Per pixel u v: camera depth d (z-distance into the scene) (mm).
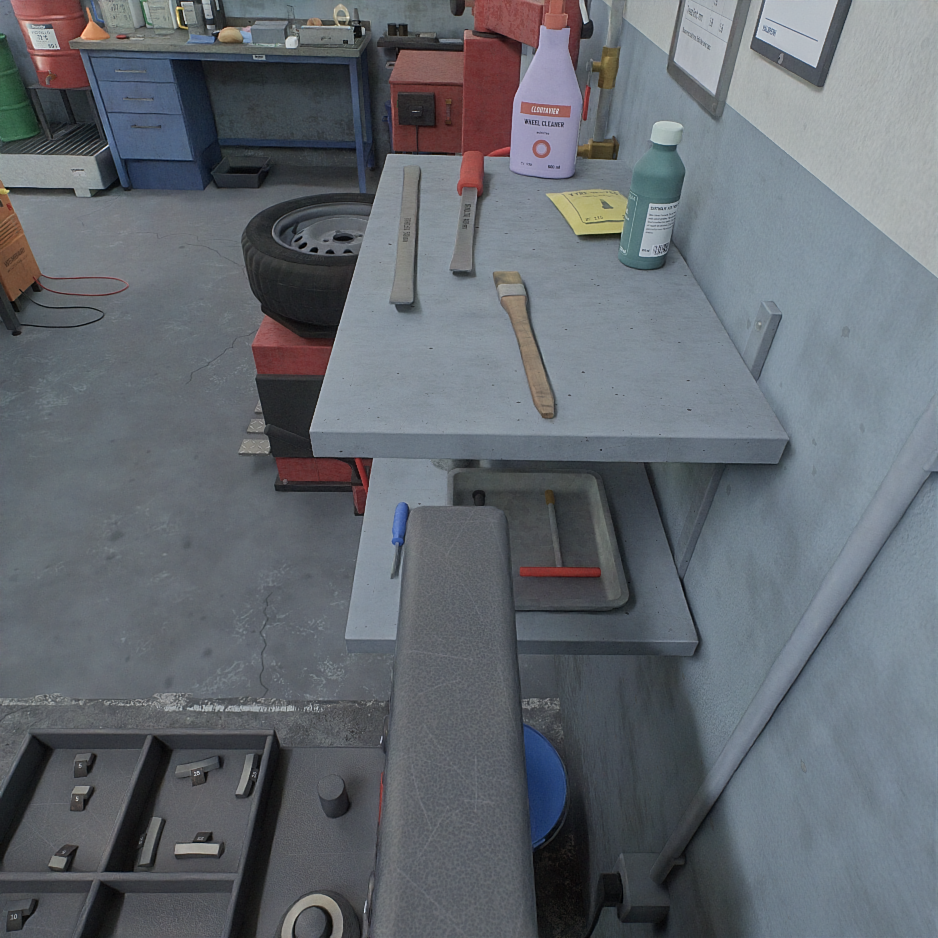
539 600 761
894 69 453
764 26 634
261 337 2062
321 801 704
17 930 643
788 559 587
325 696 1809
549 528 886
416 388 601
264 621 1986
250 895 671
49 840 704
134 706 1772
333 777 712
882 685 456
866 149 483
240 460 2531
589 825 1404
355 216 2172
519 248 841
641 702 1034
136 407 2765
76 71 4365
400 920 267
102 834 710
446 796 304
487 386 607
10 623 1957
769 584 621
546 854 1528
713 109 749
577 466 985
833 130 526
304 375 2088
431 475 961
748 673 663
